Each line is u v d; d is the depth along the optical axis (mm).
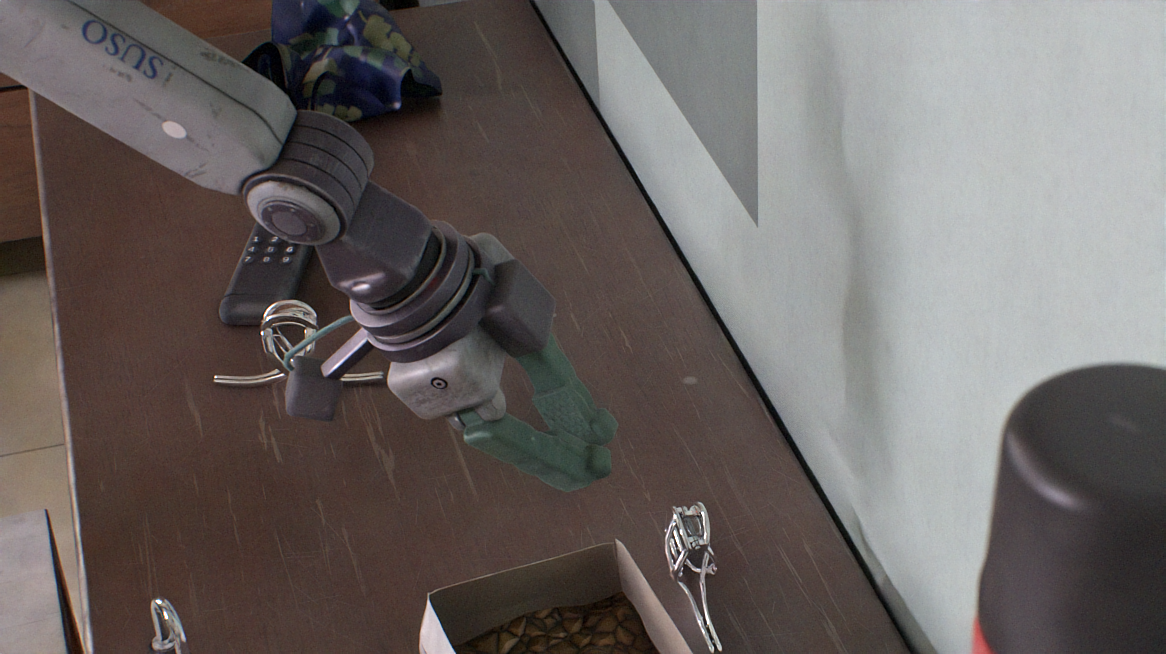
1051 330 876
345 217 924
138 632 1152
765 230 1264
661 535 1212
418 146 1606
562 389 1064
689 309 1409
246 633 1150
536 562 1078
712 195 1369
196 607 1168
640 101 1514
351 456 1281
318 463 1276
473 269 977
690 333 1385
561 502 1239
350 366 1014
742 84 1252
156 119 897
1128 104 769
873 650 1127
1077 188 825
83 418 1320
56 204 1545
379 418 1313
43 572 1405
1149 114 754
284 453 1285
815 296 1191
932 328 1015
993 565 558
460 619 1088
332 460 1278
